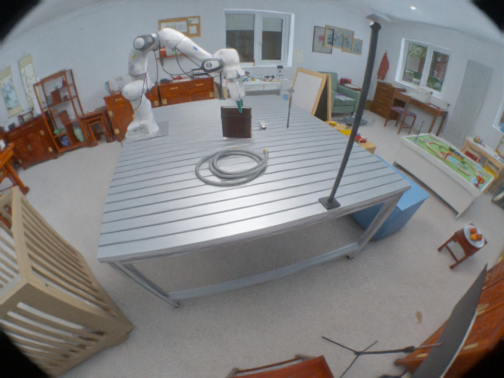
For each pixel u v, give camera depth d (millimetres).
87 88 2374
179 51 819
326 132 1251
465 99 2266
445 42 2021
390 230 1421
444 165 1639
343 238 1541
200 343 899
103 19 1679
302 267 1131
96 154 2581
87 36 1765
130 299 1082
